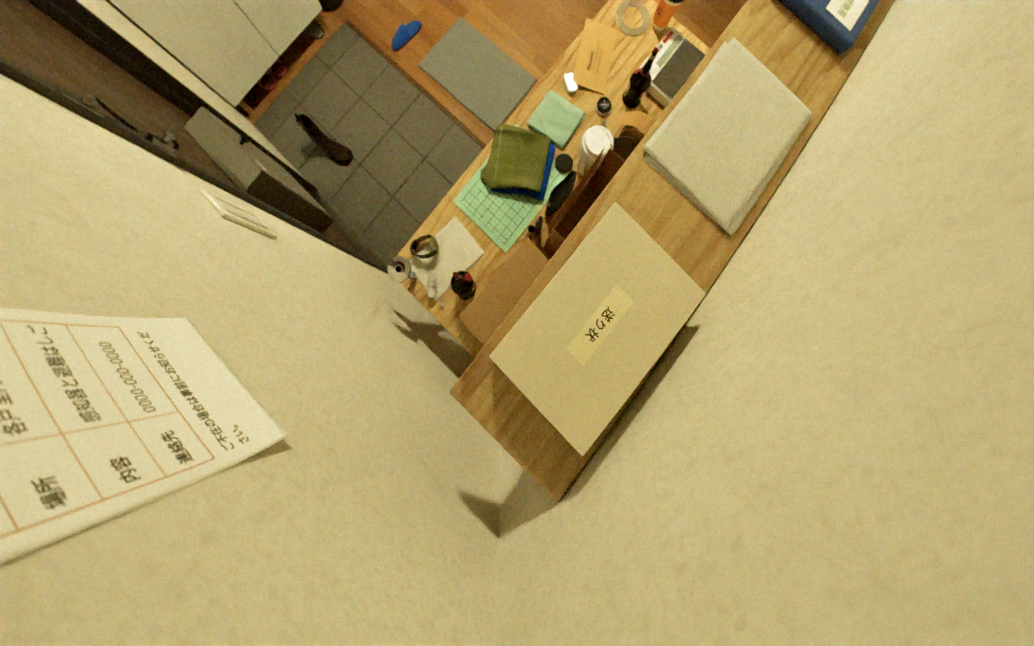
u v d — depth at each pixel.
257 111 1.783
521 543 0.320
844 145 0.270
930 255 0.140
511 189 0.831
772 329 0.209
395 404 0.452
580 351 0.280
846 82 0.348
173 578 0.130
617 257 0.288
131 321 0.210
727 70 0.343
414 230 1.711
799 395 0.159
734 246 0.330
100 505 0.127
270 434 0.229
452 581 0.265
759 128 0.337
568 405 0.276
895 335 0.133
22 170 0.220
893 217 0.174
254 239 0.509
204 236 0.385
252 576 0.156
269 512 0.190
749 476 0.155
